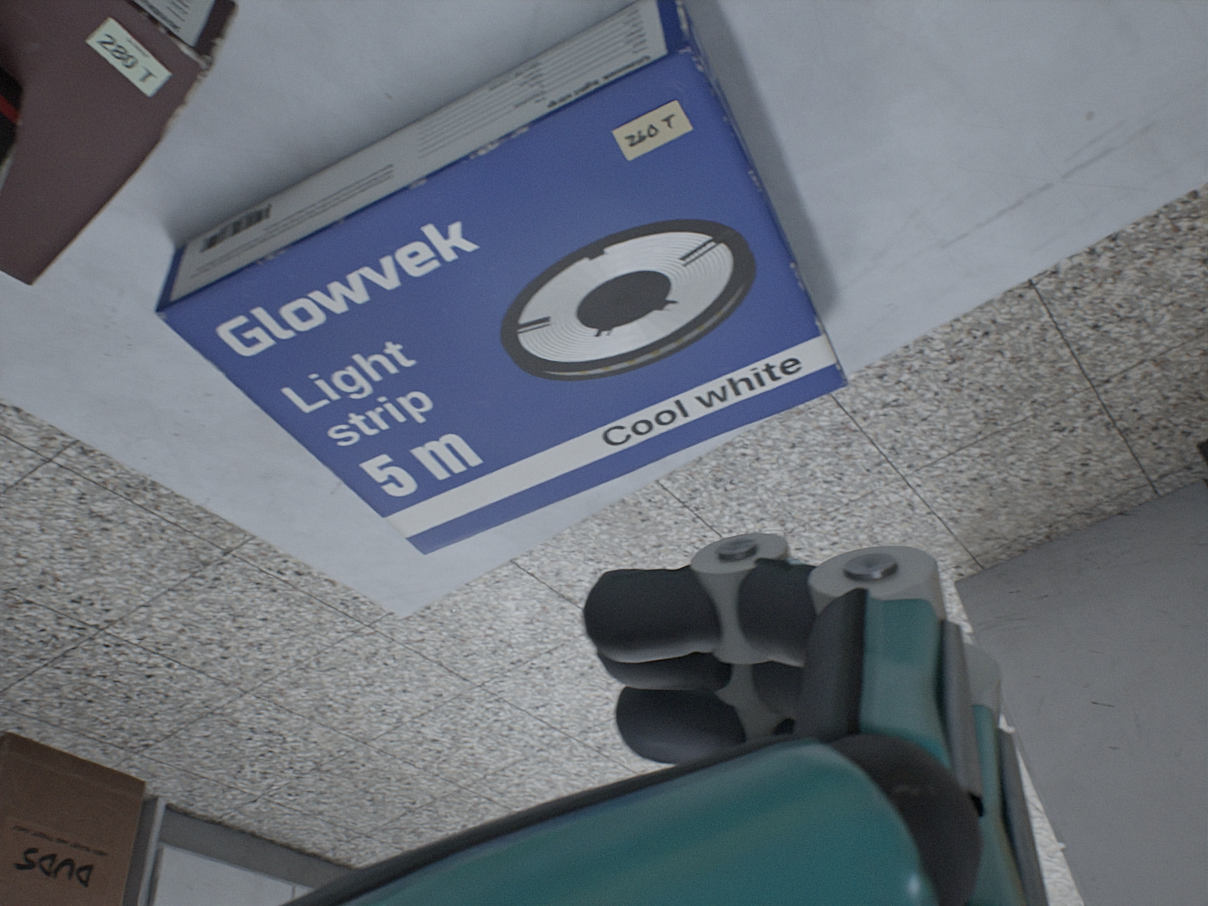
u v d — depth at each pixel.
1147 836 1.660
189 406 0.482
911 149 0.422
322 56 0.371
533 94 0.363
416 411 0.445
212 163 0.397
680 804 0.053
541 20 0.370
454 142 0.369
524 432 0.461
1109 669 1.803
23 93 0.325
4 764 2.031
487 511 0.497
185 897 2.234
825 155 0.420
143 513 1.664
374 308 0.403
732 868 0.050
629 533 1.827
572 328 0.420
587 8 0.368
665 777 0.055
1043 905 0.071
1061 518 1.917
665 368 0.441
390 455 0.463
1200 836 1.623
